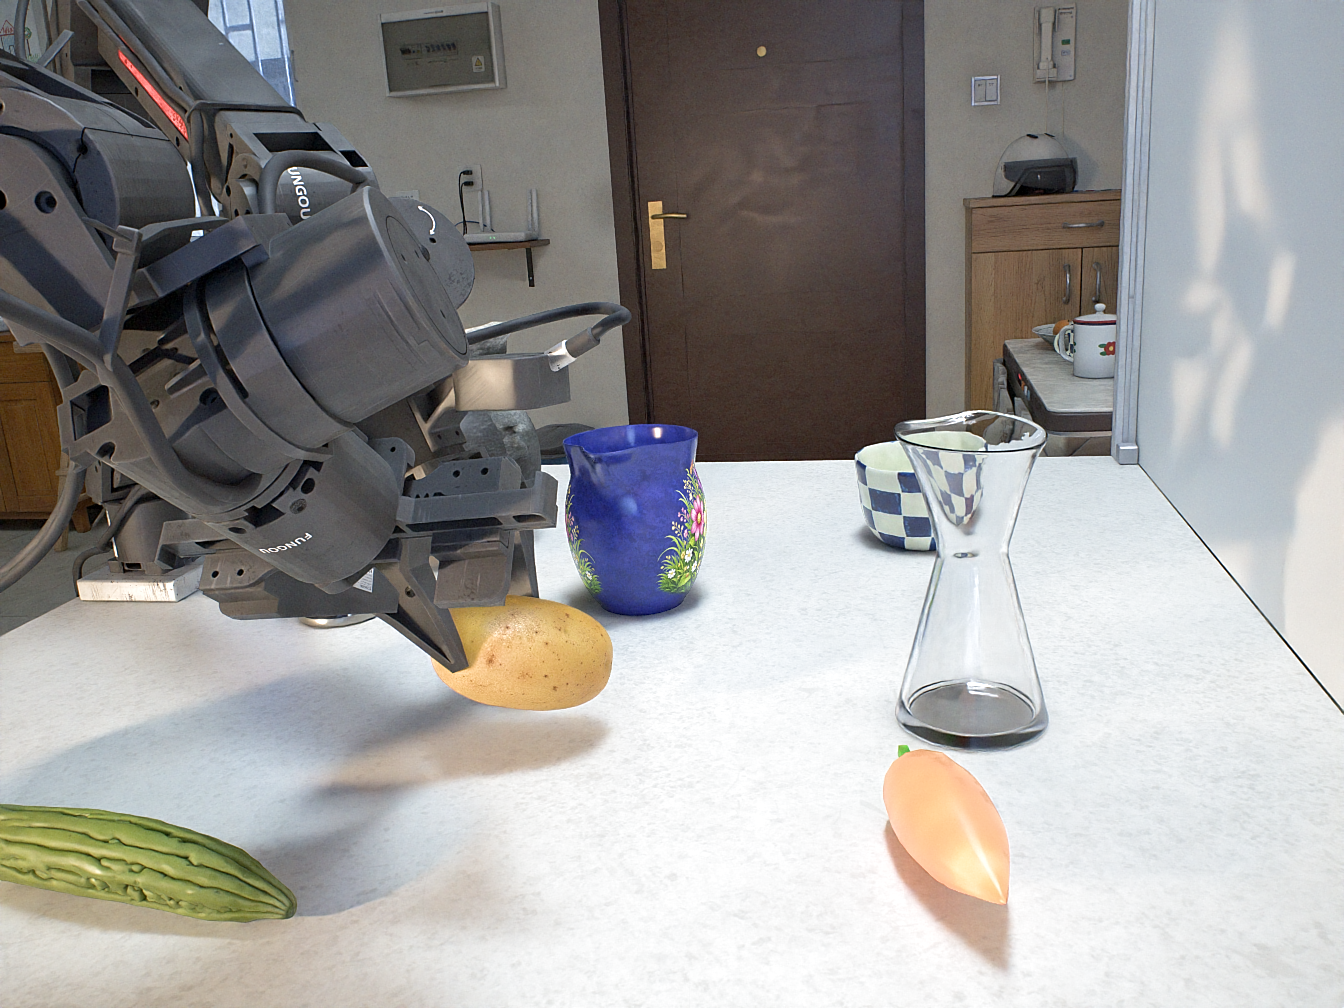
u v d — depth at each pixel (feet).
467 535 1.411
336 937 1.493
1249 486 2.432
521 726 2.066
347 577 1.414
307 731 2.102
